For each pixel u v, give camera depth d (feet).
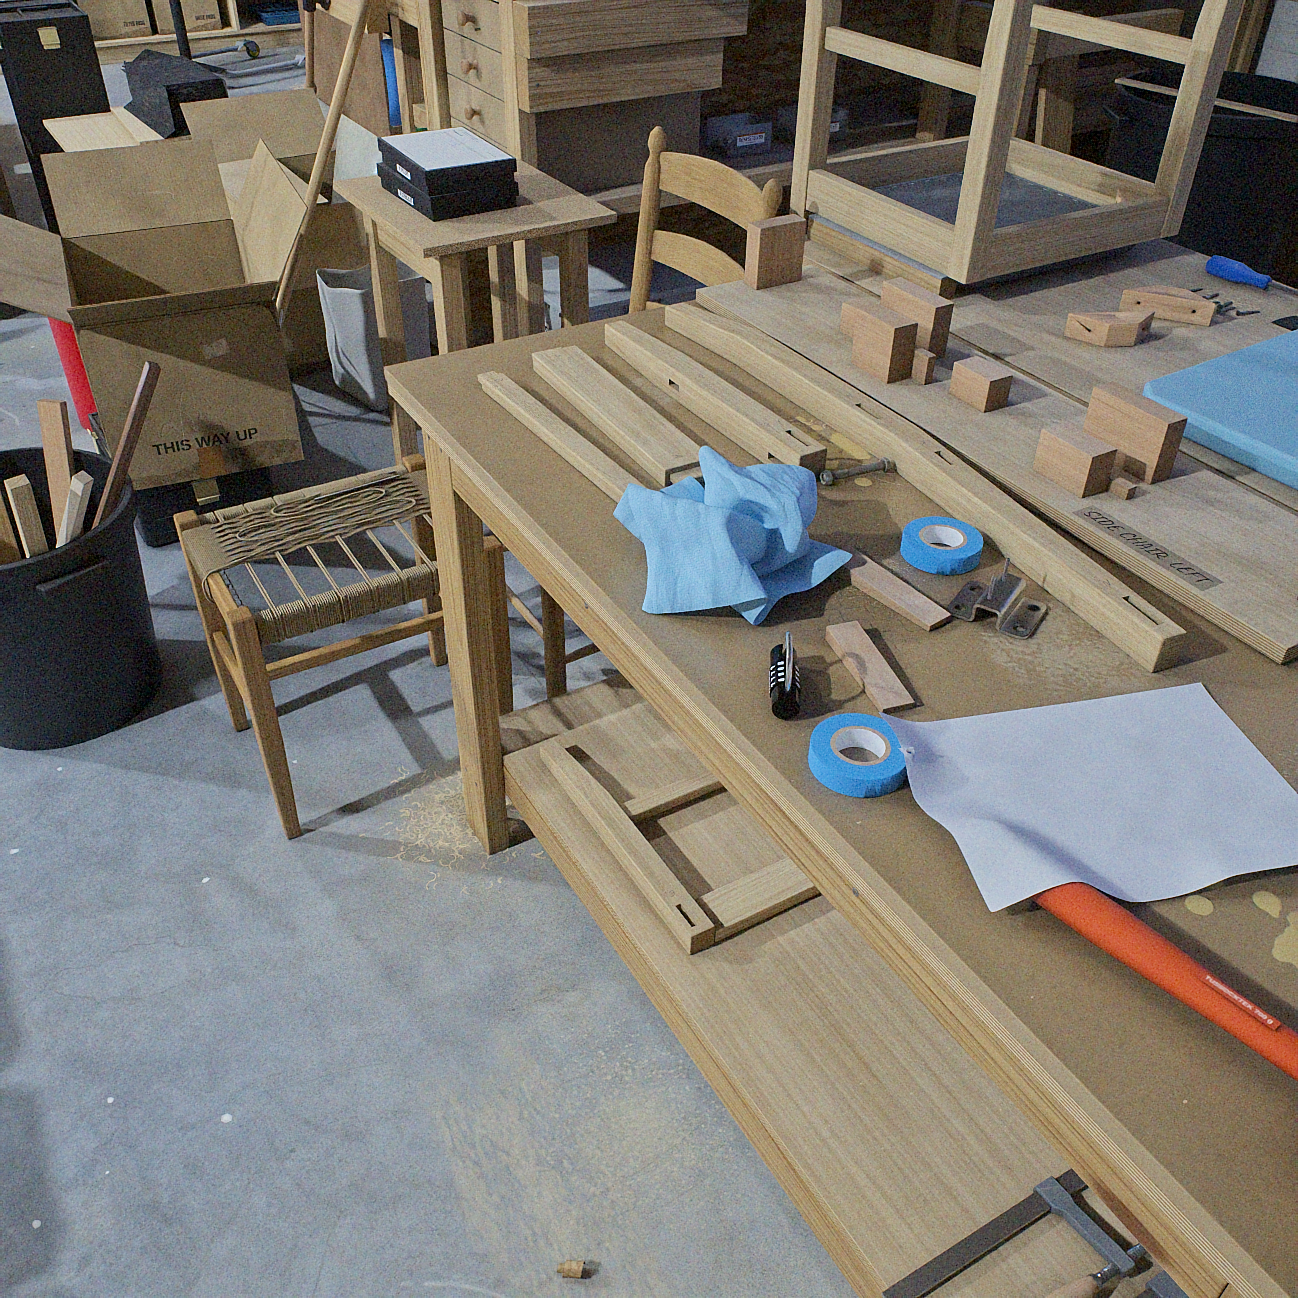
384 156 7.777
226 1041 5.457
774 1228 4.801
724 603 3.487
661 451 4.261
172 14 19.084
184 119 11.301
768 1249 4.735
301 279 10.167
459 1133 5.112
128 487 6.781
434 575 5.971
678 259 6.931
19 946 5.868
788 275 5.541
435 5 9.447
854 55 5.638
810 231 6.224
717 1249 4.733
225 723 7.185
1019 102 9.888
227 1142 5.070
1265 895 2.753
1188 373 4.740
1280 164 8.822
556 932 5.966
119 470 6.756
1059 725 3.213
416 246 7.079
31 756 6.942
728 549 3.460
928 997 2.961
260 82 19.890
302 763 6.916
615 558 3.844
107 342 7.659
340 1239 4.750
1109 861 2.827
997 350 5.156
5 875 6.227
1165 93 9.086
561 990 5.693
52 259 8.294
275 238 8.111
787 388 4.737
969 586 3.712
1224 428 4.379
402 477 6.658
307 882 6.208
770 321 5.208
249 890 6.162
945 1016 2.920
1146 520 3.926
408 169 7.415
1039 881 2.663
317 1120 5.153
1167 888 2.760
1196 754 3.127
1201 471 4.189
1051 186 6.479
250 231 8.659
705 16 8.739
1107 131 13.879
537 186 7.970
